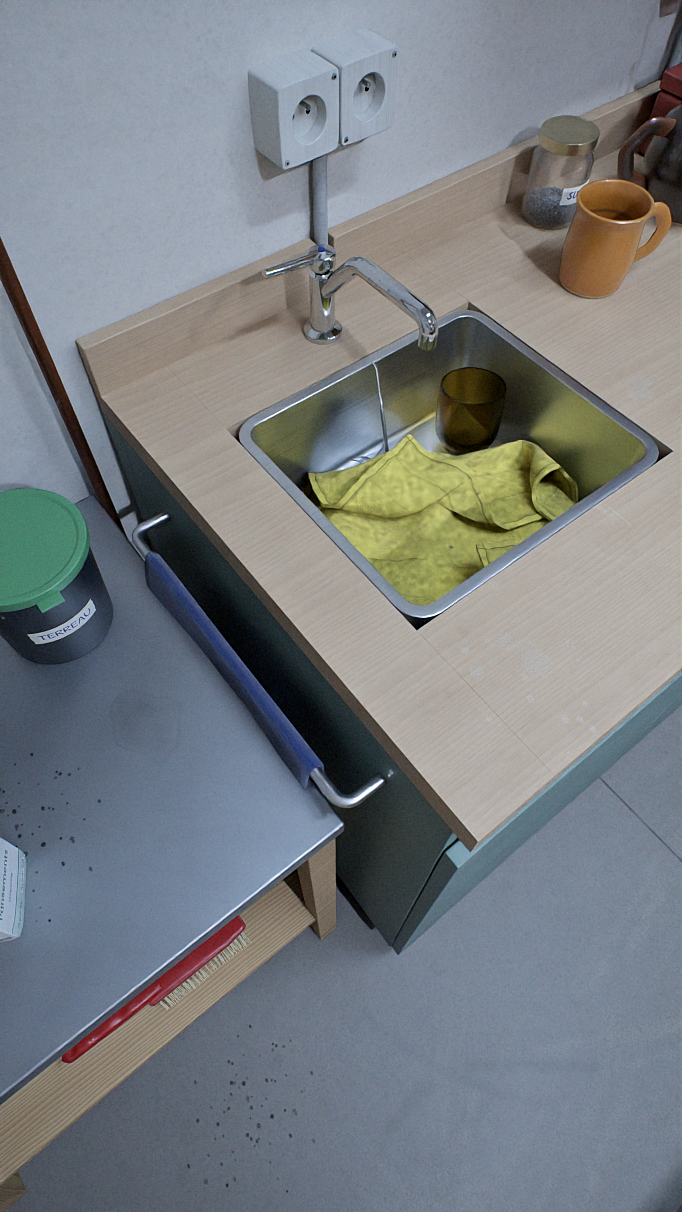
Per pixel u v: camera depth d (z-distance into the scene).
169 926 0.616
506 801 0.533
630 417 0.744
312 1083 1.191
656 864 1.375
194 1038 1.223
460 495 0.816
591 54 0.893
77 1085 1.006
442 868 0.650
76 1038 0.577
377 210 0.835
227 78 0.636
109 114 0.597
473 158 0.887
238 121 0.669
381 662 0.594
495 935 1.308
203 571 0.809
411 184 0.853
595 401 0.757
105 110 0.593
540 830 1.407
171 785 0.680
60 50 0.547
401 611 0.621
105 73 0.575
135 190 0.653
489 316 0.830
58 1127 0.982
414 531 0.802
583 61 0.892
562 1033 1.230
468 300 0.845
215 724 0.713
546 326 0.820
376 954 1.290
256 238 0.768
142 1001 0.999
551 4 0.803
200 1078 1.194
